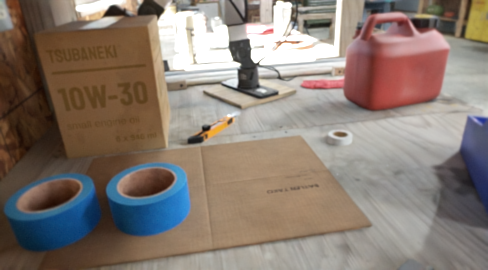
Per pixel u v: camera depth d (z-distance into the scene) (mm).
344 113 824
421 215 464
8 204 441
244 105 884
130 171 504
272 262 400
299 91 1002
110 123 656
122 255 416
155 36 704
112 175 597
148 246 429
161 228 448
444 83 4349
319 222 455
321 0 9731
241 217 473
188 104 943
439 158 603
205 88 1078
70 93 622
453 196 499
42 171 631
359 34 831
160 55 776
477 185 509
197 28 2070
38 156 692
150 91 644
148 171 512
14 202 445
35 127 777
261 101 915
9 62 694
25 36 775
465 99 3769
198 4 8753
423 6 9083
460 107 824
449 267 379
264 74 1135
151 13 856
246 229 450
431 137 682
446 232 431
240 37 908
